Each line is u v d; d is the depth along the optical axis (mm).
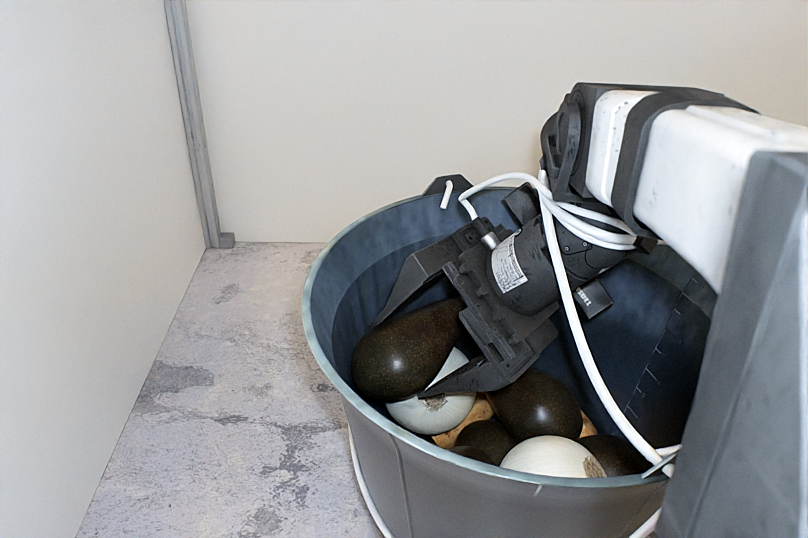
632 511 360
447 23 756
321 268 461
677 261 509
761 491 136
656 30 761
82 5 527
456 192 563
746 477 143
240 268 871
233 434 627
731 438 151
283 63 781
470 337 623
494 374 438
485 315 433
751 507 140
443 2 742
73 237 523
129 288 641
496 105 814
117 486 572
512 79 795
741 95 808
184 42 745
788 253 130
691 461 168
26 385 455
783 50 774
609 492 326
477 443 541
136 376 661
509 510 352
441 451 322
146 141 679
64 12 498
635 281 542
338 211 900
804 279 125
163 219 736
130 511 551
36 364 468
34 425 465
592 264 404
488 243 462
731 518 149
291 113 818
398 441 351
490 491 342
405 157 854
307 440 624
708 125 223
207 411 652
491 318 436
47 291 483
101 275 577
